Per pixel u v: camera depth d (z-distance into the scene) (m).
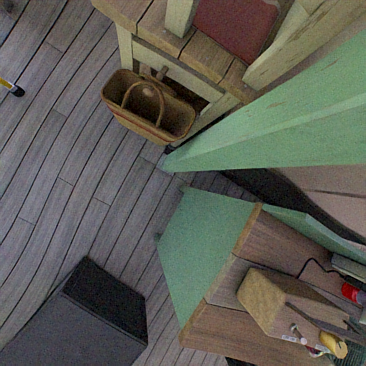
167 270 0.708
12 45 0.933
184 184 1.240
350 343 0.462
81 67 1.031
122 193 1.143
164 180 1.206
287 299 0.270
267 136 0.193
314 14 0.178
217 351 0.389
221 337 0.390
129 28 0.288
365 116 0.101
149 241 1.197
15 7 0.935
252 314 0.308
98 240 1.113
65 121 1.034
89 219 1.095
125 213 1.152
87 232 1.093
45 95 0.985
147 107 0.641
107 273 1.120
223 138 0.306
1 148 0.936
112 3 0.261
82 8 1.014
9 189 0.956
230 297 0.389
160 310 1.236
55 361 0.687
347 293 0.487
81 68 1.032
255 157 0.269
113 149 1.118
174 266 0.671
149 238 1.196
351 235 1.036
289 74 0.360
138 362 1.209
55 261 1.040
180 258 0.664
